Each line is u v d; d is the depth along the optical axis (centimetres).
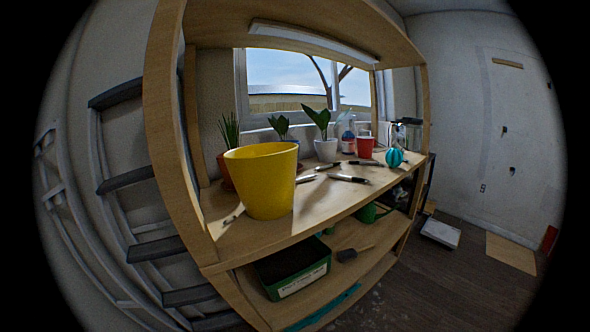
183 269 48.3
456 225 103.2
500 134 55.8
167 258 43.6
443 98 105.5
